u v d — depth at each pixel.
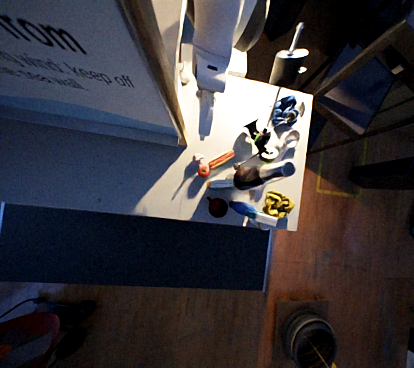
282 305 1.437
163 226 1.370
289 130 0.598
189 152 0.541
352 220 1.663
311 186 1.589
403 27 0.468
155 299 1.365
